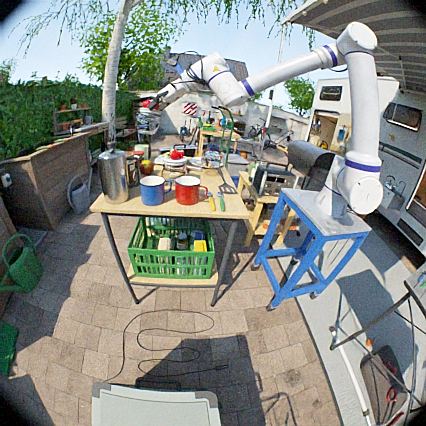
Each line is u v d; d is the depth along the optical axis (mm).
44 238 1089
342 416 266
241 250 1479
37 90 996
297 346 764
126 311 843
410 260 1508
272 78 530
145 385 496
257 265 1243
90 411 249
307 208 754
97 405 176
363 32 191
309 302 1053
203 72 481
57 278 850
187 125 6369
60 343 500
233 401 483
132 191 610
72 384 334
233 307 1004
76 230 1309
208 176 831
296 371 619
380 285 1155
